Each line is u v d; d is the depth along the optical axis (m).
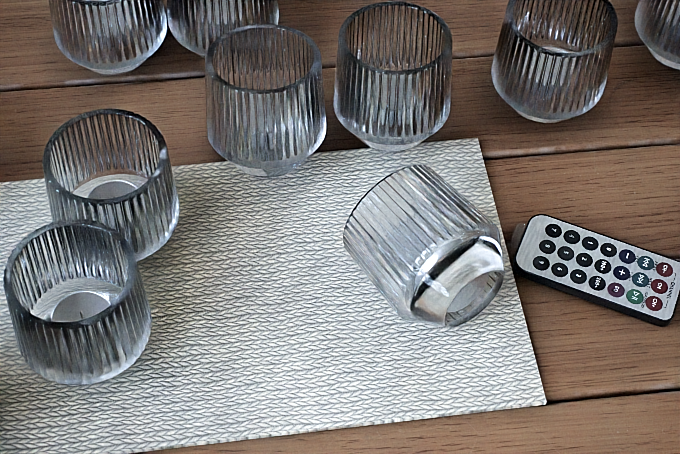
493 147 0.942
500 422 0.812
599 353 0.843
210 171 0.916
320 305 0.854
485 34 1.008
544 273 0.866
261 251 0.878
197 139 0.938
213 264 0.870
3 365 0.821
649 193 0.921
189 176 0.913
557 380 0.831
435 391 0.819
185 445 0.794
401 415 0.808
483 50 0.999
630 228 0.903
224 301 0.853
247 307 0.851
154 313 0.846
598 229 0.902
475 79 0.980
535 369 0.830
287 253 0.877
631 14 1.026
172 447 0.793
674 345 0.849
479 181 0.918
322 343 0.837
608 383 0.831
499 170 0.930
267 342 0.836
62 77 0.969
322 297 0.857
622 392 0.830
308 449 0.797
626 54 1.000
